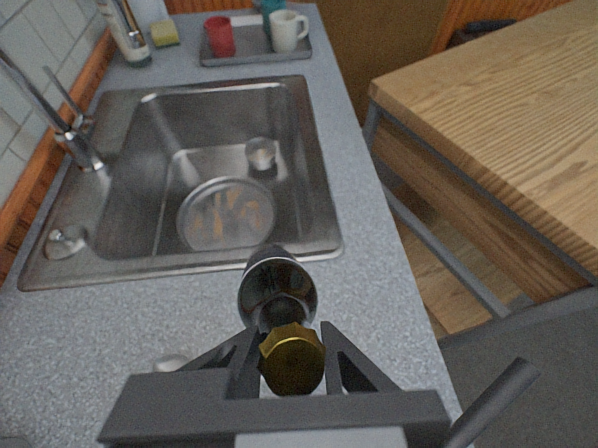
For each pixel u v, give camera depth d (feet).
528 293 1.586
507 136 1.446
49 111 1.425
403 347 1.140
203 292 1.296
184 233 2.110
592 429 3.284
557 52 1.864
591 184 1.259
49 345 1.192
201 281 1.326
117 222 1.684
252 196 2.281
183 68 2.374
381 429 0.212
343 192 1.588
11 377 1.130
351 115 1.957
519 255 1.530
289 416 0.219
